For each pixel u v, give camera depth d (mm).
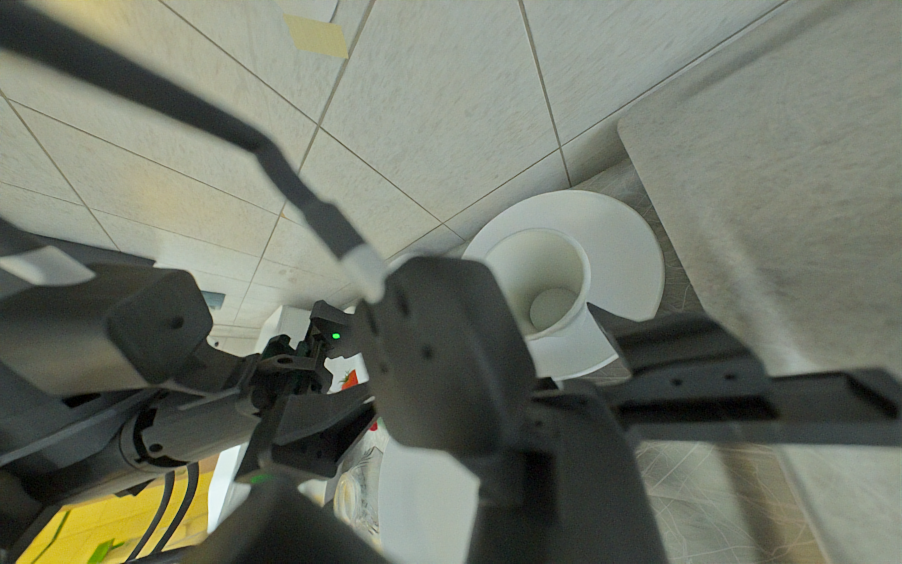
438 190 285
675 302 173
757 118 126
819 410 51
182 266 469
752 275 113
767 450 128
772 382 60
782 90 122
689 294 168
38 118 194
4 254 64
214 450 117
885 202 92
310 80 174
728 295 114
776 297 106
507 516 54
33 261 67
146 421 110
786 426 53
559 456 58
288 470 93
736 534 128
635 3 141
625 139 172
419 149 231
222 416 111
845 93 107
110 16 140
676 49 162
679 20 148
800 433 52
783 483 122
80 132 206
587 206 221
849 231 96
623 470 60
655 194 149
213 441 112
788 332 101
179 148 224
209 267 477
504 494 53
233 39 151
